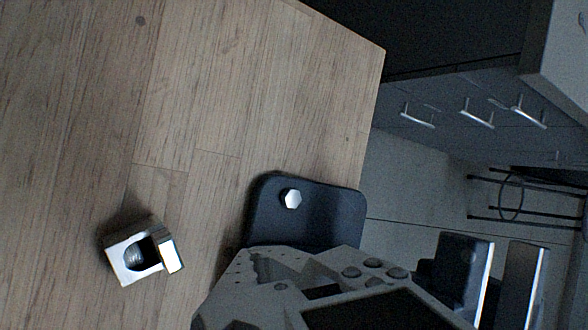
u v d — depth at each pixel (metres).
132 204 0.235
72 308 0.222
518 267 0.289
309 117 0.311
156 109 0.237
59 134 0.208
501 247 2.475
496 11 0.645
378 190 1.682
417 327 0.061
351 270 0.105
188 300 0.265
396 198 1.764
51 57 0.202
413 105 1.002
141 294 0.245
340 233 0.328
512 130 1.055
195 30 0.247
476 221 2.239
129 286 0.240
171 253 0.205
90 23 0.211
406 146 1.765
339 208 0.324
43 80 0.201
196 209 0.261
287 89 0.295
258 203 0.275
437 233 2.004
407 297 0.070
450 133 1.283
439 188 1.968
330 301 0.071
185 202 0.256
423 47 0.771
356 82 0.338
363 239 1.659
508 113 0.892
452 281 0.228
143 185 0.238
